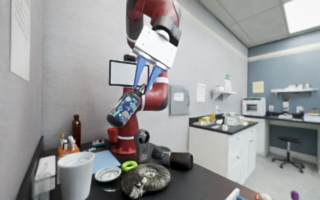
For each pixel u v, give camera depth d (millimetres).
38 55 609
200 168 583
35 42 518
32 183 394
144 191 414
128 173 457
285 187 1785
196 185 465
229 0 1826
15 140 277
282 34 2713
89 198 395
